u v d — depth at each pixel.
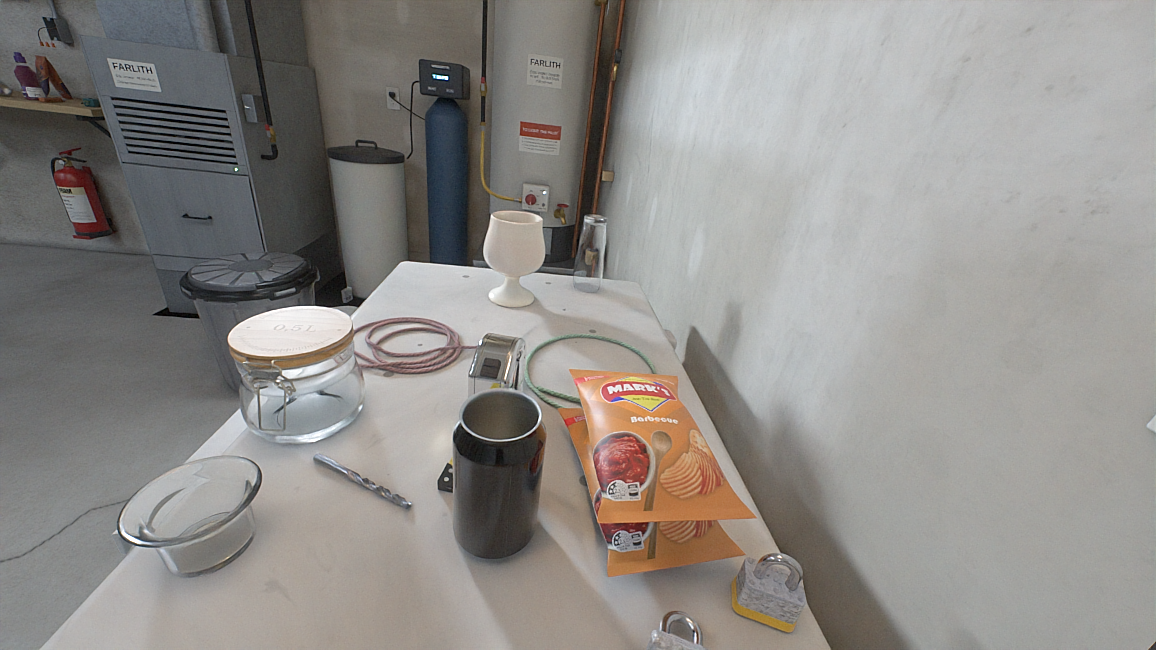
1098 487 0.250
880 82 0.439
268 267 1.625
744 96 0.739
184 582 0.283
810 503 0.494
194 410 1.579
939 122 0.370
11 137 2.419
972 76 0.344
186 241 2.014
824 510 0.471
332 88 2.404
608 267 1.955
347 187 2.242
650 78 1.433
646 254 1.307
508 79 1.954
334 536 0.323
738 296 0.705
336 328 0.399
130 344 1.891
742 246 0.704
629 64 1.831
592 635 0.283
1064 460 0.267
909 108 0.401
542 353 0.598
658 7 1.400
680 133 1.072
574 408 0.454
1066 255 0.274
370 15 2.266
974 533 0.316
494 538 0.303
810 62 0.560
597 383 0.397
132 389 1.640
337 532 0.327
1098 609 0.246
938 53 0.376
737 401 0.681
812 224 0.530
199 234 2.003
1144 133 0.243
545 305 0.743
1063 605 0.262
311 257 2.472
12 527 1.126
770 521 0.568
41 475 1.271
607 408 0.357
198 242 2.019
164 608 0.268
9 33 2.210
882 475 0.399
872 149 0.443
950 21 0.367
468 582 0.304
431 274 0.809
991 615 0.301
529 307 0.728
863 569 0.413
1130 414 0.240
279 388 0.364
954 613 0.326
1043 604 0.272
